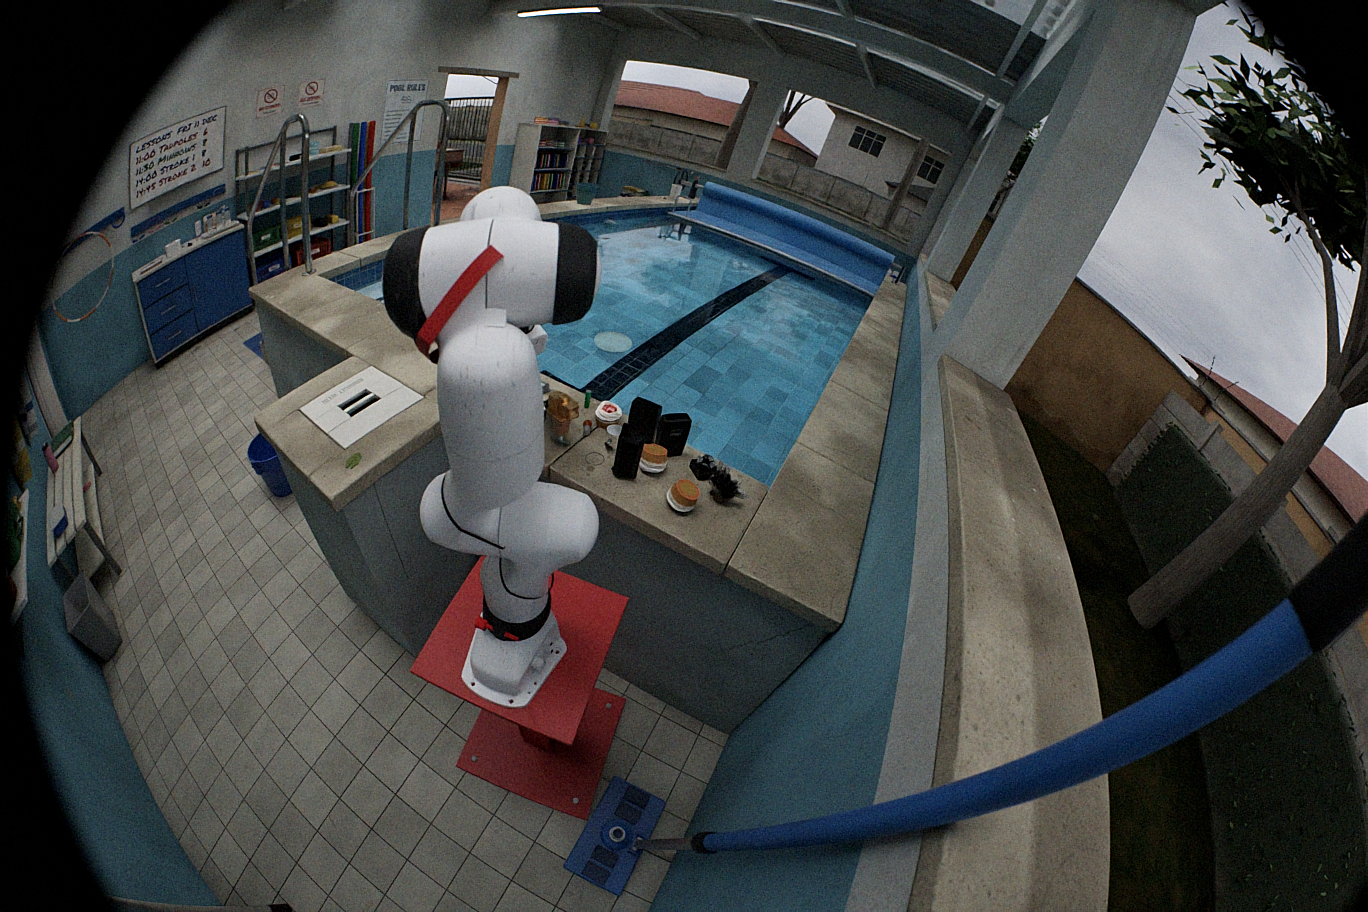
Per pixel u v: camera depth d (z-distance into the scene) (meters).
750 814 0.778
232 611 1.022
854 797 0.463
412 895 0.799
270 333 1.195
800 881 0.442
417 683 1.242
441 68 2.462
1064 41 0.765
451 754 1.143
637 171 5.543
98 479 0.742
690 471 1.070
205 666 0.839
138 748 0.456
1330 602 0.071
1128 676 2.480
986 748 0.340
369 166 1.598
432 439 0.930
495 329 0.332
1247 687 0.109
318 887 0.657
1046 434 5.487
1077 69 0.593
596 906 0.991
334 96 1.686
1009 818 0.295
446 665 0.703
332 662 1.140
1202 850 1.497
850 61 3.301
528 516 0.530
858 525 1.136
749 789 0.888
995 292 1.015
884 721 0.509
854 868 0.365
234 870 0.503
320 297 1.128
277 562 1.240
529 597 0.637
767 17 2.105
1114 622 2.880
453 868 0.912
